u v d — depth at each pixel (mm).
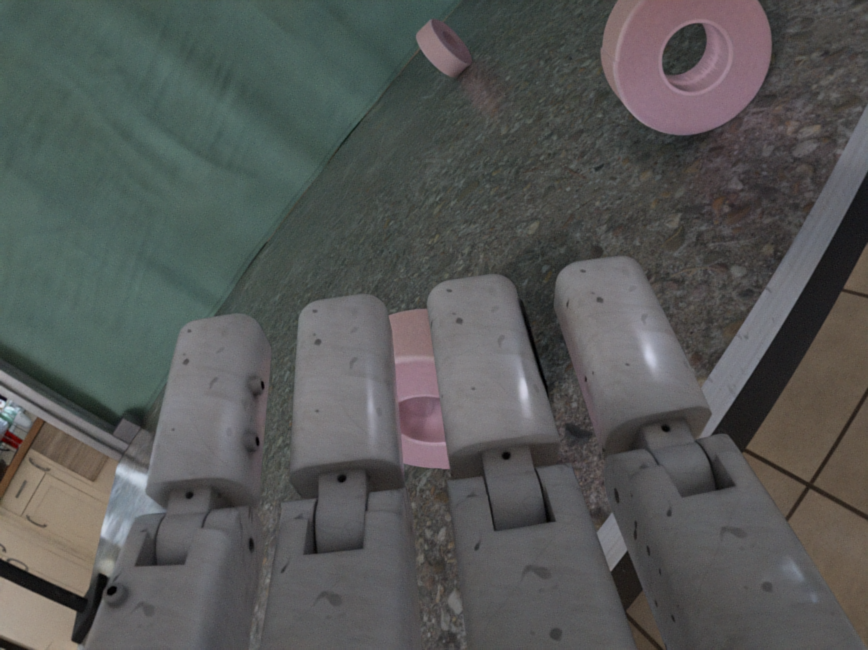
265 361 84
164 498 68
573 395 204
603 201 261
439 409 223
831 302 199
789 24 222
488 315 76
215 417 70
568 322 79
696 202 211
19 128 765
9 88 750
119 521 660
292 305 581
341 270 518
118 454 912
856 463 684
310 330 78
